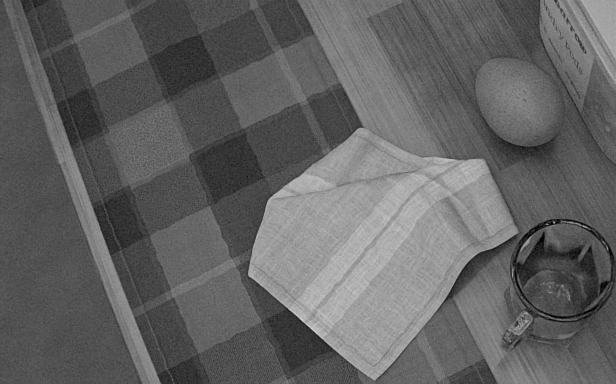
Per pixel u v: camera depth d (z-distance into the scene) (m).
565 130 0.666
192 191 0.650
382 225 0.628
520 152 0.660
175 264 0.632
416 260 0.621
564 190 0.650
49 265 1.575
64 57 0.687
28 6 0.705
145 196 0.649
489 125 0.639
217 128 0.664
